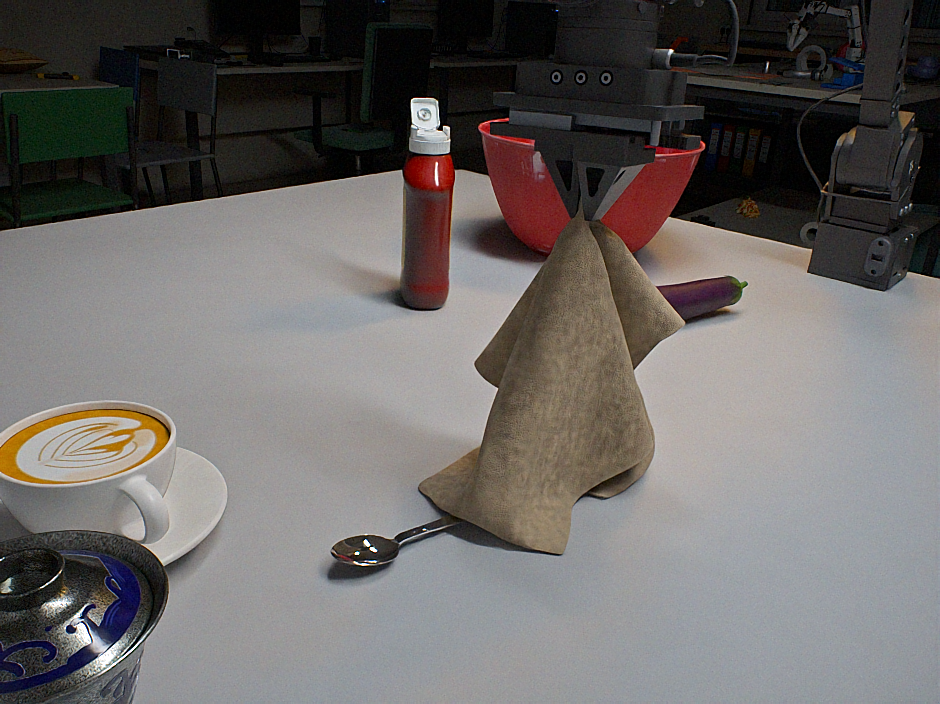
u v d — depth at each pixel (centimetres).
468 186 142.0
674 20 611.9
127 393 64.6
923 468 60.8
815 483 58.0
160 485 45.9
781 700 39.4
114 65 369.5
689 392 70.6
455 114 620.9
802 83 274.0
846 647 43.0
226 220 113.0
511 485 48.9
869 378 75.5
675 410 67.3
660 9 45.4
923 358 80.8
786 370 76.1
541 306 49.3
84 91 235.6
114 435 47.7
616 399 52.3
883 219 98.8
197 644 40.6
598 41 44.3
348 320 81.4
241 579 45.2
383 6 463.2
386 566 46.9
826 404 69.9
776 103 263.7
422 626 42.7
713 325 86.0
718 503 54.9
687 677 40.4
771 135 534.6
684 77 47.0
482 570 47.1
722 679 40.4
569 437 51.8
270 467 55.9
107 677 31.4
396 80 376.8
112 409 50.4
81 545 37.9
